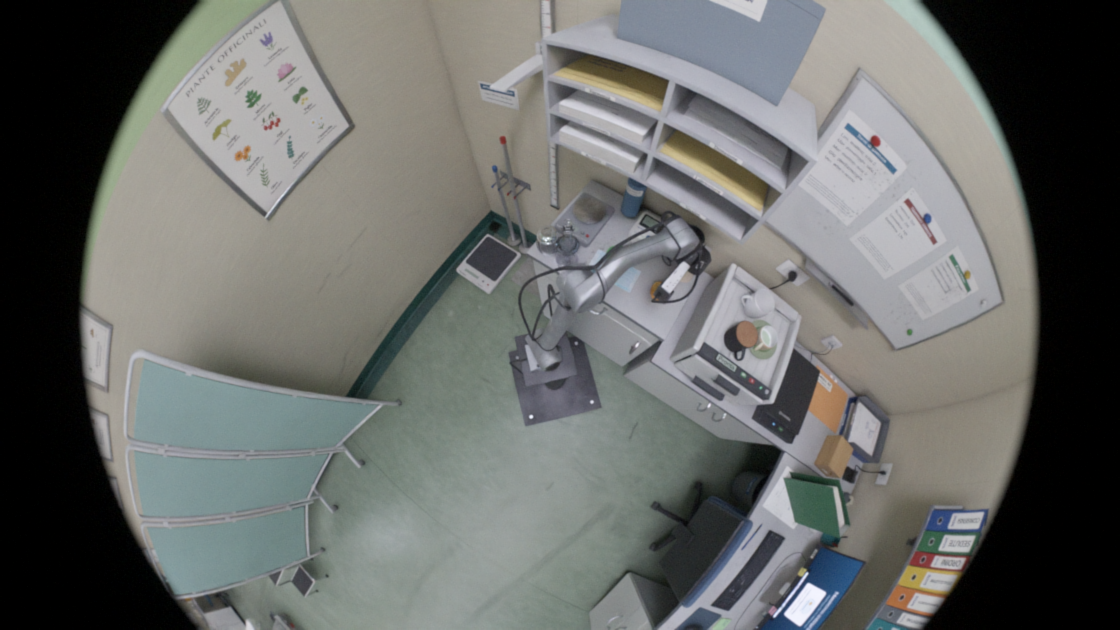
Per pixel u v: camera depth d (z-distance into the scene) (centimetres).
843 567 46.3
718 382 86.1
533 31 64.7
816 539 78.4
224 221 51.4
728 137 44.2
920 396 60.4
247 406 64.3
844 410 98.5
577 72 50.4
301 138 64.3
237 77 25.8
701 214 60.8
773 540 81.1
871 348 76.4
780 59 27.0
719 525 87.5
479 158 153.9
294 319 103.8
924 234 32.8
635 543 147.0
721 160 54.1
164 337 35.0
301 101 54.5
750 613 68.8
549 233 95.6
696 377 100.6
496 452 167.3
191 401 38.0
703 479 158.6
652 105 46.5
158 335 31.7
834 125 38.2
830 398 100.9
